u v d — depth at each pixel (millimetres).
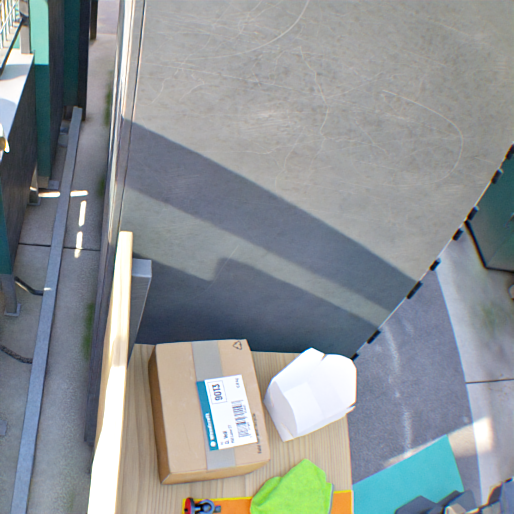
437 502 828
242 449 734
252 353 937
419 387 1783
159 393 805
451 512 670
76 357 1921
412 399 1751
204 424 762
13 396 1820
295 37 455
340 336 929
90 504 710
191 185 657
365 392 1792
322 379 849
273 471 789
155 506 762
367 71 465
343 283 786
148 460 814
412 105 483
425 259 704
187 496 771
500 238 1999
